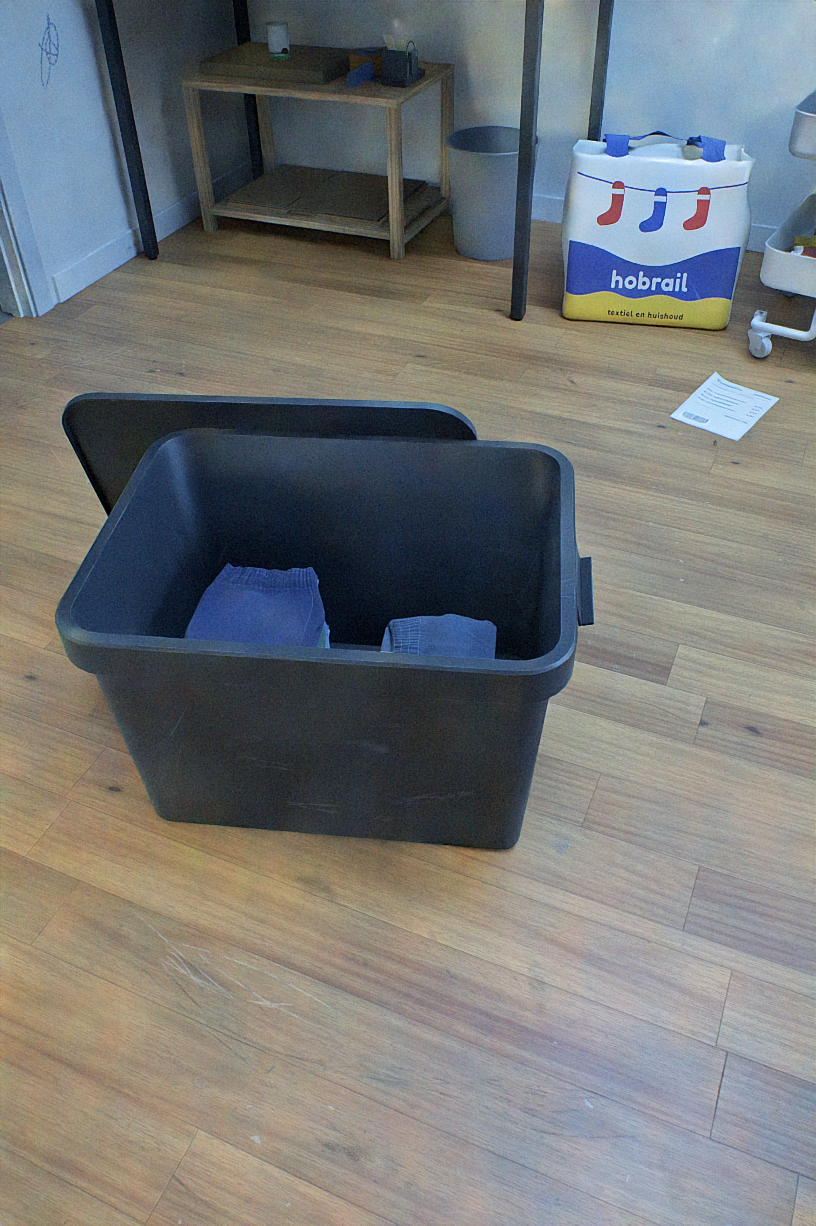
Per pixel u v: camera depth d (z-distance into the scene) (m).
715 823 1.238
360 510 1.323
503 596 1.387
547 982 1.084
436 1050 1.030
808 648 1.471
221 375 2.136
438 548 1.347
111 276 2.553
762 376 2.094
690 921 1.137
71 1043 1.040
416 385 2.087
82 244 2.464
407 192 2.721
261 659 0.969
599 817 1.249
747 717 1.371
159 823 1.254
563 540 1.095
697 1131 0.963
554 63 2.516
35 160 2.246
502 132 2.549
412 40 2.409
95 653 0.991
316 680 0.981
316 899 1.168
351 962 1.107
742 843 1.215
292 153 2.975
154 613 1.243
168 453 1.271
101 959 1.113
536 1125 0.971
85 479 1.844
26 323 2.354
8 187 2.180
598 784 1.288
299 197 2.708
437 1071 1.013
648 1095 0.990
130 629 1.171
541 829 1.237
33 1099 0.996
